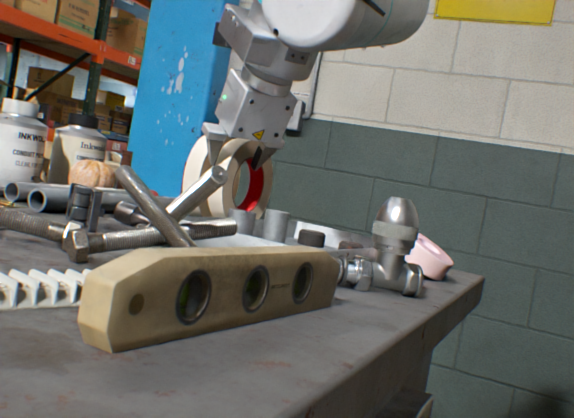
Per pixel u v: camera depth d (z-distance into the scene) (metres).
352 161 2.391
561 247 2.097
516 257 2.152
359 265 0.554
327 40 0.580
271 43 0.732
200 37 2.531
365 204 2.366
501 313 2.166
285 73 0.763
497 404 2.162
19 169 0.920
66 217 0.678
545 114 2.128
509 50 2.179
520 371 2.136
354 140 2.390
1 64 17.976
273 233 0.732
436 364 2.247
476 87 2.219
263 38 0.724
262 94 0.790
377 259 0.566
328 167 2.428
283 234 0.738
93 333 0.272
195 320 0.319
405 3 0.661
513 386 2.144
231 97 0.811
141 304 0.284
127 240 0.473
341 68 2.419
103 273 0.273
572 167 2.091
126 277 0.271
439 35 2.275
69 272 0.359
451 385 2.224
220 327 0.341
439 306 0.557
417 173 2.293
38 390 0.220
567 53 2.107
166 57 2.592
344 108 2.409
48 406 0.209
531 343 2.125
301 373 0.293
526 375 2.129
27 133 0.920
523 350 2.134
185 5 2.563
